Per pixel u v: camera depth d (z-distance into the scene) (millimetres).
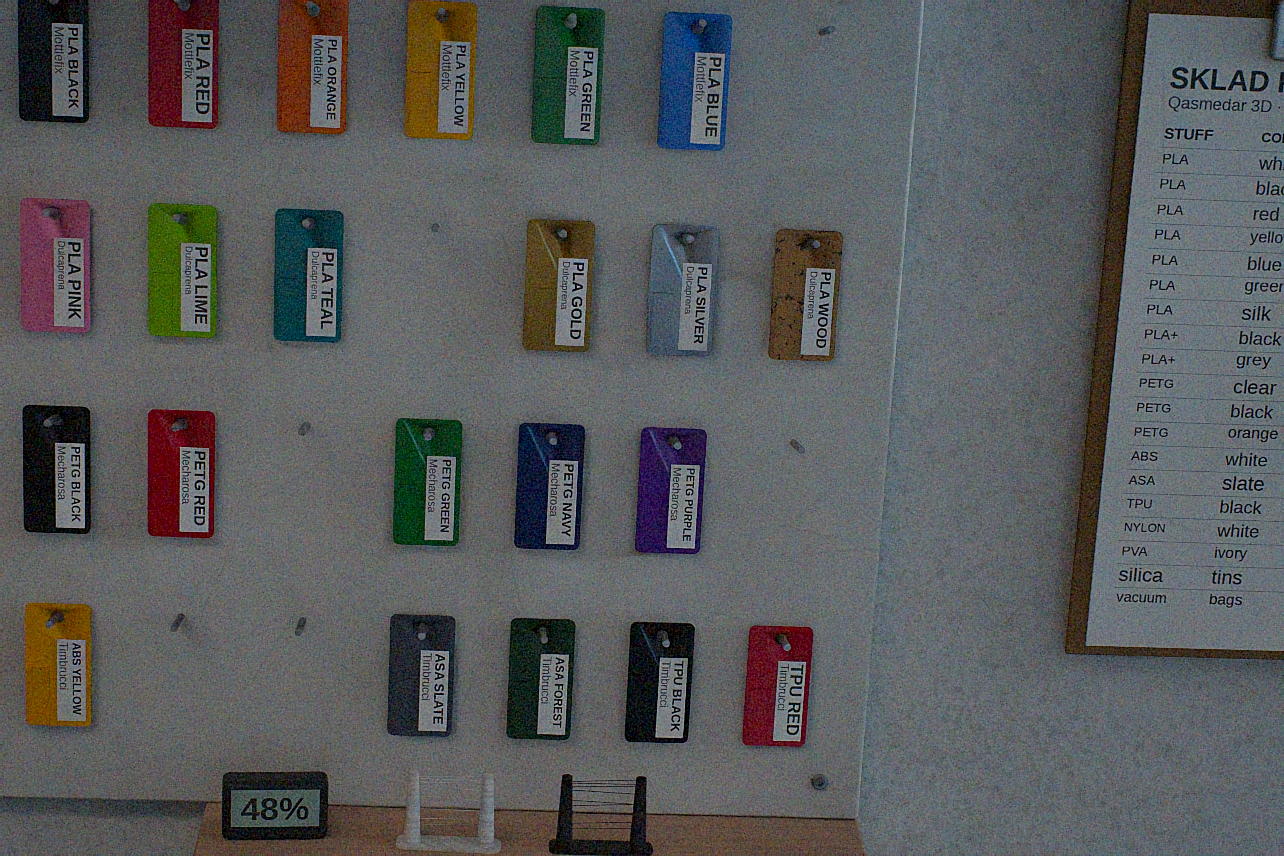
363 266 1185
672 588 1236
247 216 1176
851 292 1201
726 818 1268
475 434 1210
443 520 1214
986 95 1193
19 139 1161
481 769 1255
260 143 1168
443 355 1199
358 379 1200
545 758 1256
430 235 1183
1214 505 1239
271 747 1246
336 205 1177
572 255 1184
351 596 1228
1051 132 1199
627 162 1179
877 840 1291
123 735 1241
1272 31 1176
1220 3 1176
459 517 1220
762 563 1235
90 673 1225
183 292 1178
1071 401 1235
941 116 1194
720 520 1228
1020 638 1266
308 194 1175
